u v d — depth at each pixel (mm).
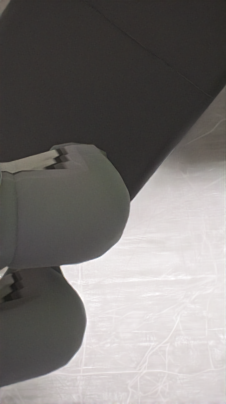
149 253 160
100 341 168
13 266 92
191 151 152
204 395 169
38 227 89
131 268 162
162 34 132
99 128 139
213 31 131
